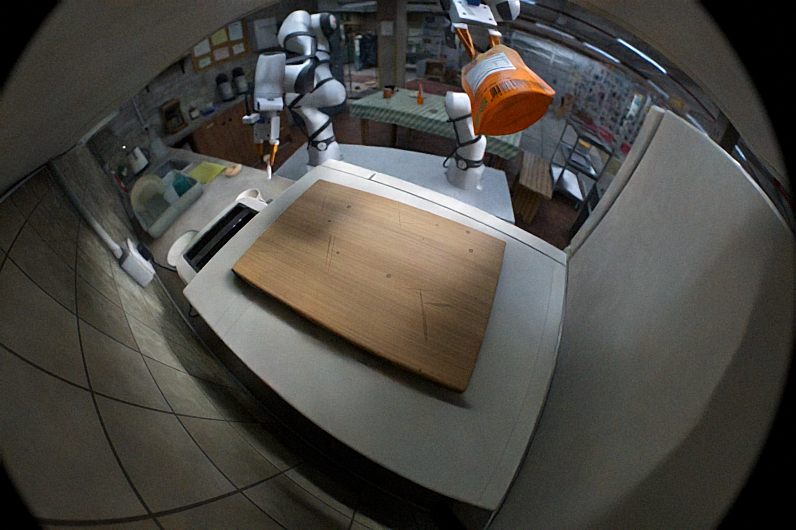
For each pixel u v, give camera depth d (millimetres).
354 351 227
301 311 234
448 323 224
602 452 113
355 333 221
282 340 232
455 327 222
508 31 4764
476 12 220
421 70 5412
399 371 216
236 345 227
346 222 300
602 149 1461
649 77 2452
